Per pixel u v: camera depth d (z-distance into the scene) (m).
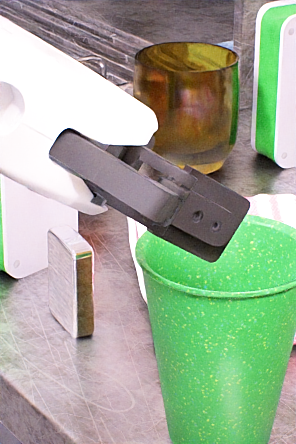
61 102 0.456
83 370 0.675
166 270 0.603
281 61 0.900
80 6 1.357
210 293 0.536
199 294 0.538
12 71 0.443
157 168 0.497
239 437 0.585
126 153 0.494
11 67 0.442
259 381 0.570
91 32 1.171
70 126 0.462
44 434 0.642
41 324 0.721
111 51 1.111
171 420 0.597
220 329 0.549
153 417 0.635
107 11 1.340
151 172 0.930
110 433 0.621
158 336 0.575
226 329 0.549
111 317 0.729
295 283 0.546
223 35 1.261
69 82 0.456
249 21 1.026
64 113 0.458
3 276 0.775
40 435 0.646
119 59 1.138
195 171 0.513
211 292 0.536
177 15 1.328
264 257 0.607
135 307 0.740
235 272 0.616
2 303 0.743
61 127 0.460
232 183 0.913
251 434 0.587
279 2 0.923
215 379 0.565
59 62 0.458
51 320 0.725
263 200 0.830
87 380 0.666
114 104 0.469
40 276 0.775
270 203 0.829
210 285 0.618
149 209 0.459
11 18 1.209
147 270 0.554
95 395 0.653
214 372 0.563
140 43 1.125
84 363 0.682
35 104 0.451
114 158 0.464
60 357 0.687
